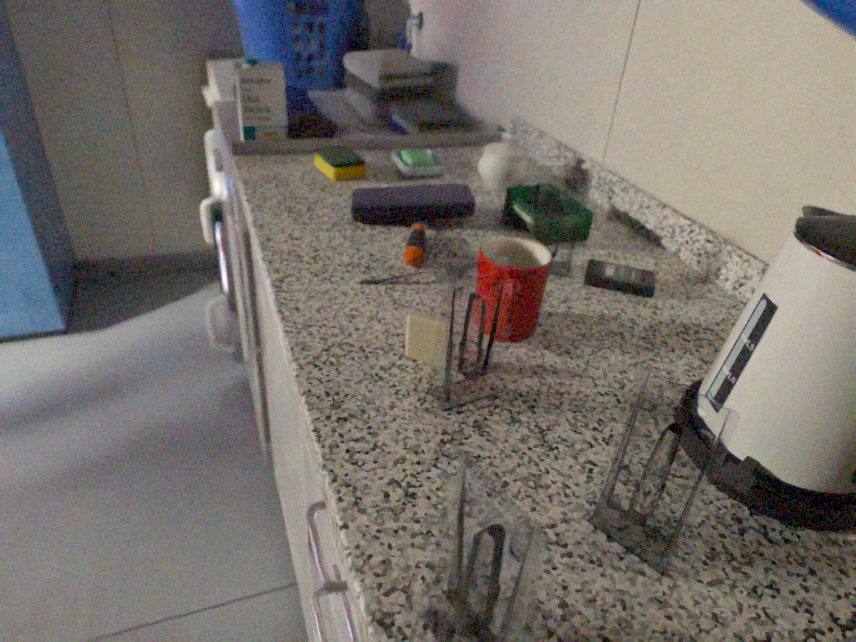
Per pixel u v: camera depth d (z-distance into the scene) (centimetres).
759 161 78.1
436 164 118.4
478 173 118.2
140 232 247.7
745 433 50.8
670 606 43.3
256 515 158.1
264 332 127.7
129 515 155.3
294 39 193.8
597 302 79.1
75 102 215.5
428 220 97.4
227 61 214.1
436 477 51.9
